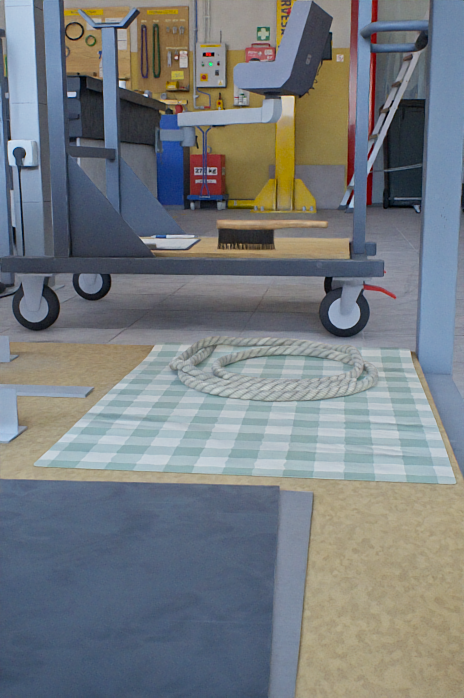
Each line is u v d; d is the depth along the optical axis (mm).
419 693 365
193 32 8401
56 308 2231
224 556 482
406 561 487
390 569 477
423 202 976
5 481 598
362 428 730
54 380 900
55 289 2982
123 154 5142
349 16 8229
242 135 8575
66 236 2180
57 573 462
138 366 959
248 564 472
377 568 478
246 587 446
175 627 408
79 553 486
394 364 963
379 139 7739
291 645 398
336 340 2121
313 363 970
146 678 367
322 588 456
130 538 506
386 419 756
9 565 472
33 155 2839
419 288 1001
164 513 542
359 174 2226
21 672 372
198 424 742
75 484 592
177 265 2159
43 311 2230
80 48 8591
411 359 981
